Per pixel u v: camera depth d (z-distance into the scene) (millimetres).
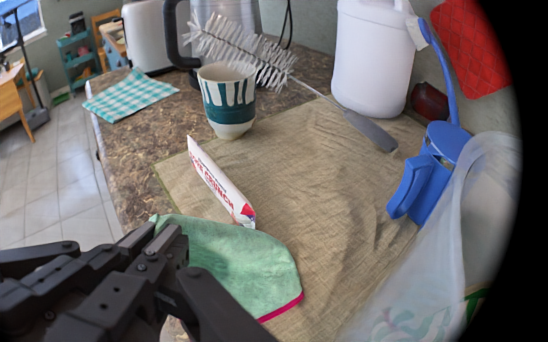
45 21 2378
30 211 1462
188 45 608
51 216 1434
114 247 98
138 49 561
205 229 159
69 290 63
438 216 217
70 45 2780
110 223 1402
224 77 388
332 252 241
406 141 367
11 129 2488
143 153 385
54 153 1981
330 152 359
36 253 79
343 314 188
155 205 306
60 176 1740
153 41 558
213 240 165
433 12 347
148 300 71
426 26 261
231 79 390
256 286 217
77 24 2448
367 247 239
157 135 418
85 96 2842
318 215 279
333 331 177
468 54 307
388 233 247
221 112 347
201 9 430
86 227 1375
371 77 375
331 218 274
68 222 1401
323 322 186
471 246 202
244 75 378
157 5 515
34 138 2227
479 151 184
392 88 373
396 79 362
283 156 358
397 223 255
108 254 92
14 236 1280
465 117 385
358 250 238
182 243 121
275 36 839
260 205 296
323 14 633
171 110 477
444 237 225
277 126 414
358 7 323
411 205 236
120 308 55
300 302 205
